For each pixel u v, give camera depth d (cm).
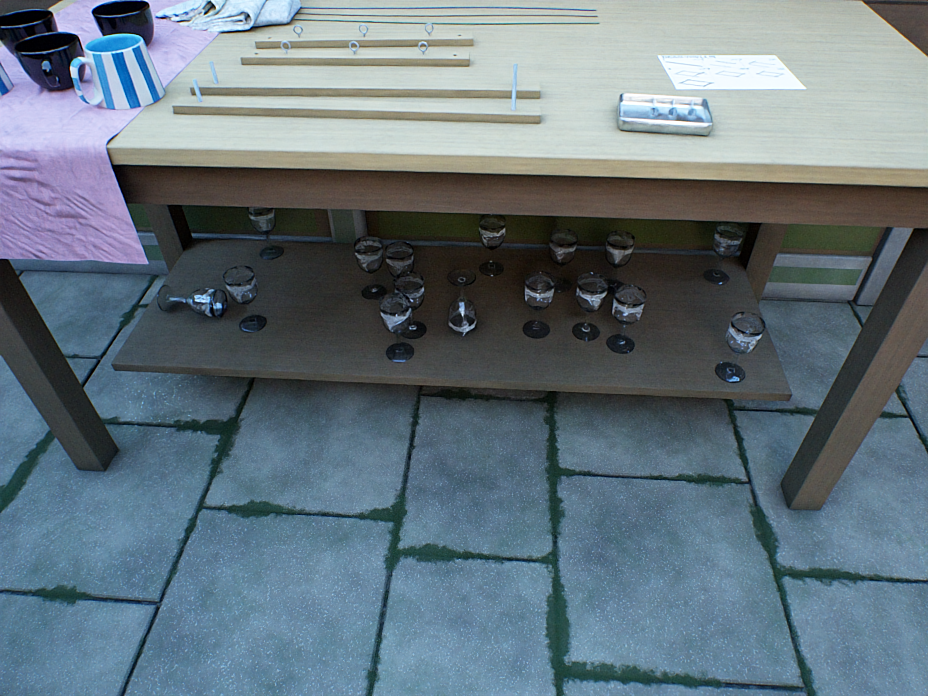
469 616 129.9
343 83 106.4
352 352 157.7
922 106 102.0
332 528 144.3
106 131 97.6
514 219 189.0
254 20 127.5
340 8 138.8
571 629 127.8
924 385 173.5
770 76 110.7
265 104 100.8
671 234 188.7
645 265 181.8
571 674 121.6
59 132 97.3
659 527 143.8
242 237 199.0
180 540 142.4
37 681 121.3
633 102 101.7
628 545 140.8
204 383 176.5
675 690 119.5
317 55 115.6
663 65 114.4
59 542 142.2
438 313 167.8
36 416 168.4
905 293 106.2
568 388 150.5
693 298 171.3
